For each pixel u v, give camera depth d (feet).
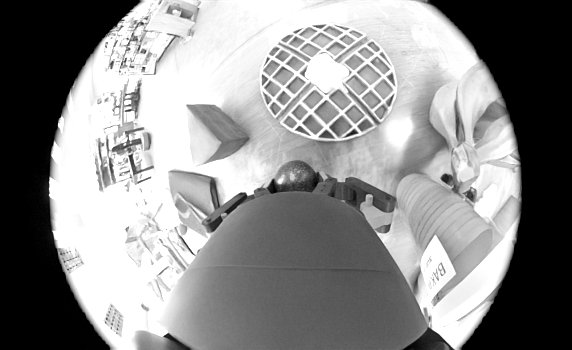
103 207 8.068
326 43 0.319
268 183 0.498
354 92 0.370
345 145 0.512
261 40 0.411
